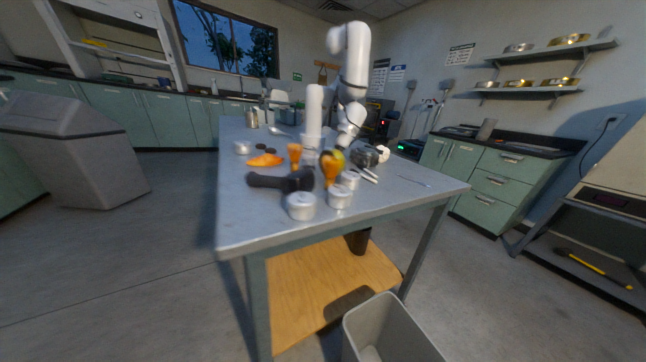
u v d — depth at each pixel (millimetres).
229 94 3352
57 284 1051
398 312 760
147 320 929
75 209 1566
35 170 1417
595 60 1562
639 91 1440
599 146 1584
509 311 1195
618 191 1224
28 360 803
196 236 1425
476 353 966
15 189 1387
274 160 665
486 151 1704
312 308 839
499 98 2041
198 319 946
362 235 1069
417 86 2828
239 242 325
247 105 3058
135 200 1745
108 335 874
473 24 2170
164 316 947
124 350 833
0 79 1435
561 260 1496
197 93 2822
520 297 1298
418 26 2716
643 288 1359
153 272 1142
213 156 2983
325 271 1019
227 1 2882
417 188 644
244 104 3032
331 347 899
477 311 1161
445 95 2498
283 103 1451
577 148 1655
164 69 2842
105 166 1518
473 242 1770
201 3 2833
